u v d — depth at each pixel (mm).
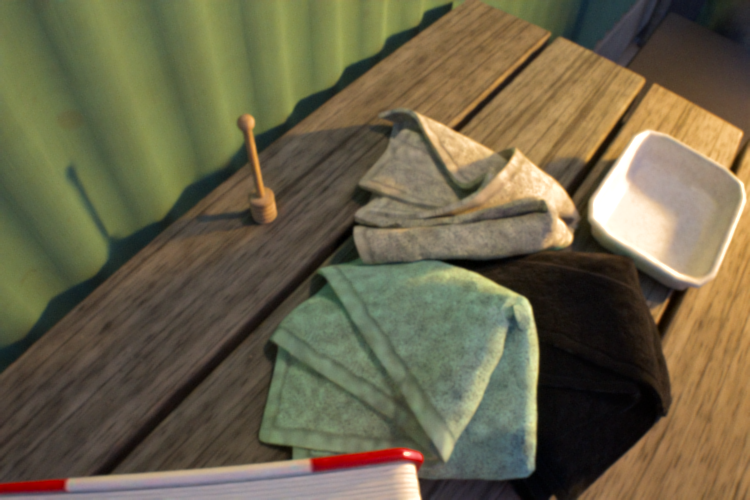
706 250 440
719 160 516
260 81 485
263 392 381
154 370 388
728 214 446
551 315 350
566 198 440
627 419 337
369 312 357
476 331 320
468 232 382
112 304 417
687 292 430
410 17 622
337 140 515
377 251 398
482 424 320
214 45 417
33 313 411
